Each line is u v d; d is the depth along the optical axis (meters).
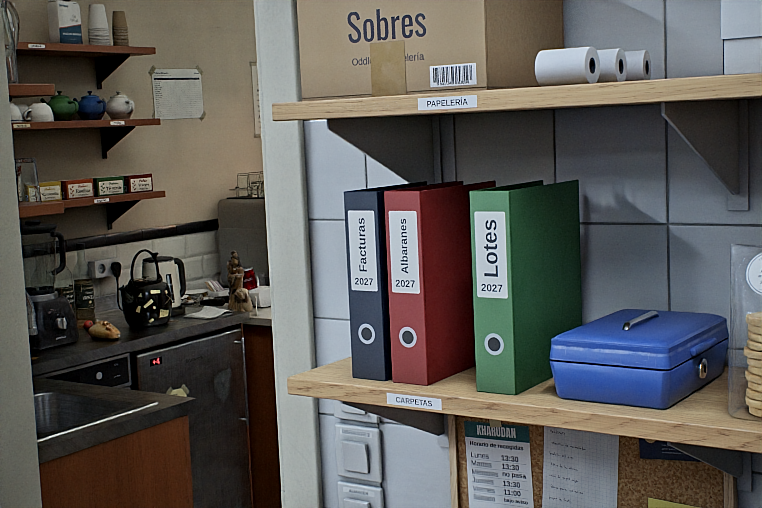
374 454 1.703
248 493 4.481
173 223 4.936
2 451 2.401
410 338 1.357
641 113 1.418
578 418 1.212
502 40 1.292
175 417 2.971
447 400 1.302
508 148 1.528
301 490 1.785
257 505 4.568
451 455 1.613
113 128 4.555
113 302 4.635
